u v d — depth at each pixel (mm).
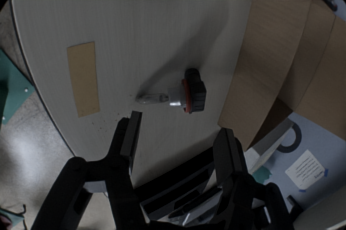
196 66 173
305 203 688
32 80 90
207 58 174
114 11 96
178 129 229
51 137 1112
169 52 144
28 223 1510
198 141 288
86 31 94
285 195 819
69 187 66
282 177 814
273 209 79
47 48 84
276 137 416
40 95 100
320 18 193
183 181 299
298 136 558
